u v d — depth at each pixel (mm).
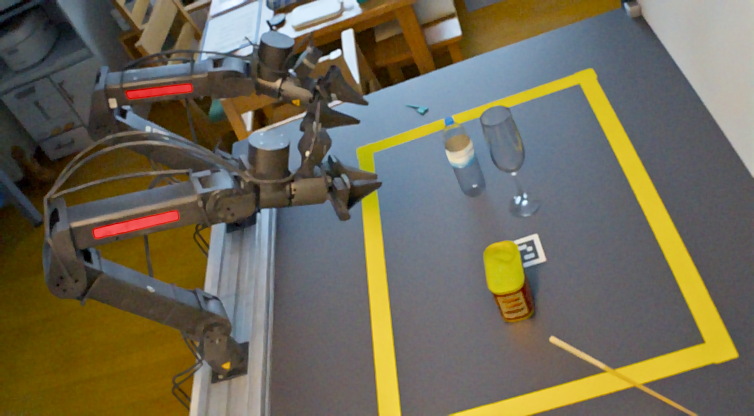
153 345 2693
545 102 1554
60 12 3815
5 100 3673
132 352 2708
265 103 2097
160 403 2482
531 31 3193
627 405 1033
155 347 2682
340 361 1280
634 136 1391
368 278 1391
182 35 2870
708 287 1112
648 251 1201
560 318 1177
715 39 1187
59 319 3007
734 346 1030
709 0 1149
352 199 1203
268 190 1123
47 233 1003
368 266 1412
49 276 1031
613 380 1068
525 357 1151
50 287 1041
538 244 1298
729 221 1180
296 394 1264
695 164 1289
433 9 2713
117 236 1070
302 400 1251
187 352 2605
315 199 1165
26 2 3345
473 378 1160
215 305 1234
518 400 1104
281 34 1361
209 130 2837
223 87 1346
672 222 1222
